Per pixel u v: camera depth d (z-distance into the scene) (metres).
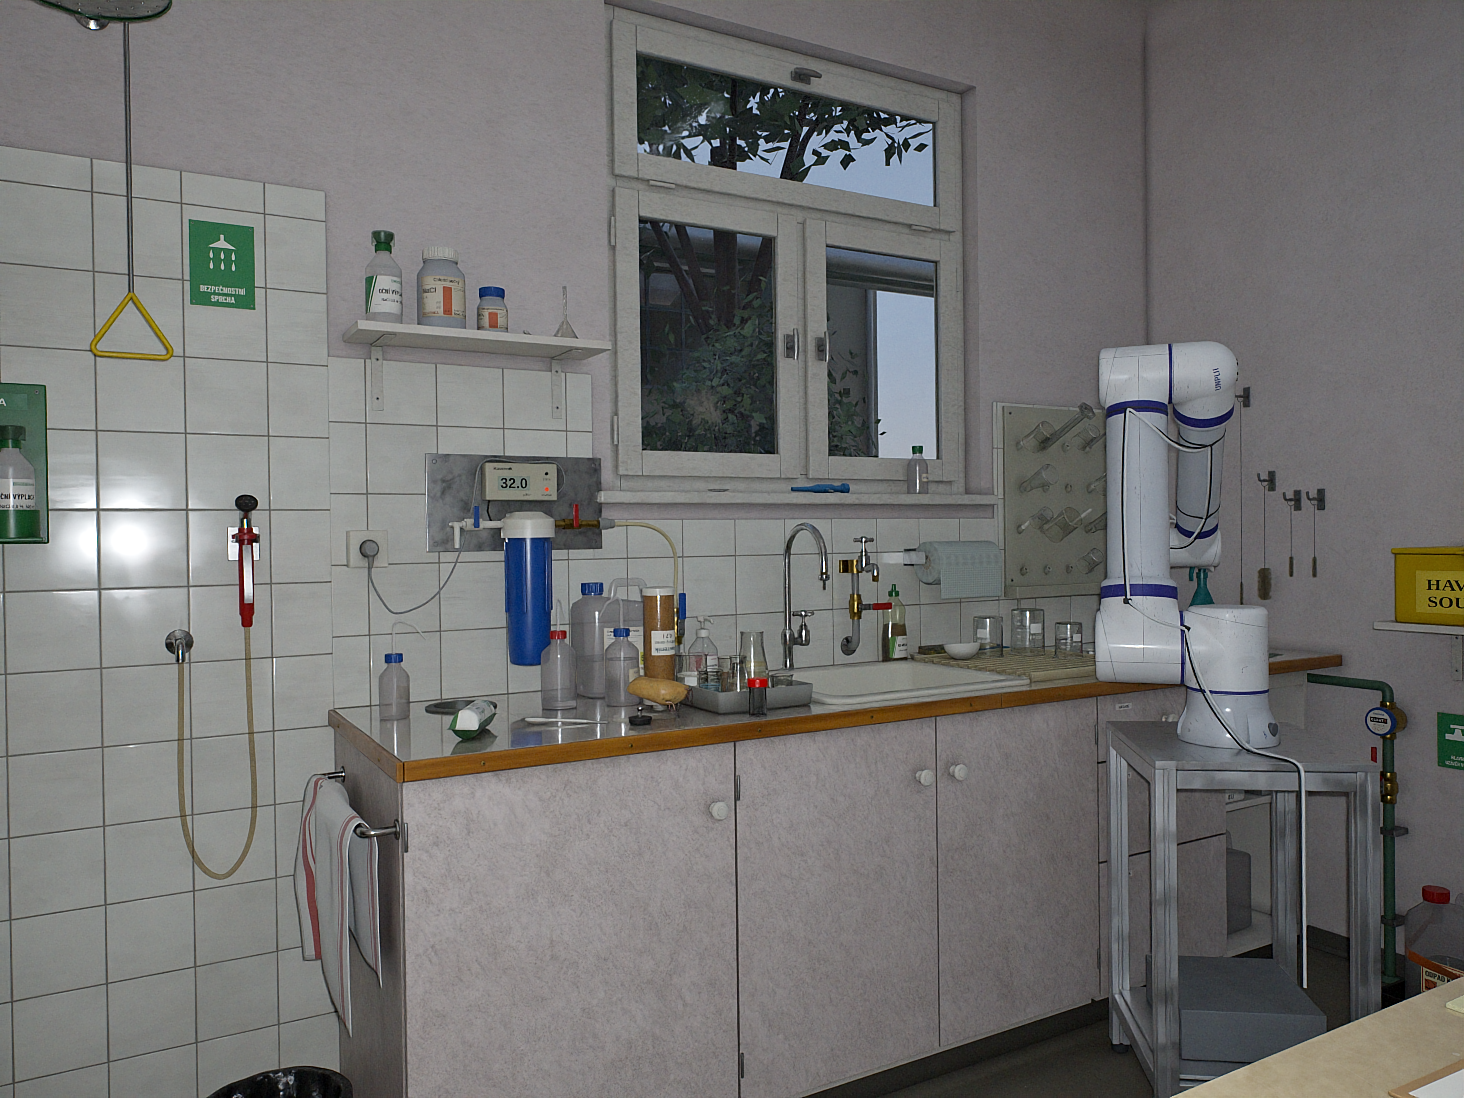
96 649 2.064
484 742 1.883
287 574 2.235
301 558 2.249
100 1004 2.068
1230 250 3.308
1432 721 2.821
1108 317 3.483
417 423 2.369
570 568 2.549
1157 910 2.079
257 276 2.206
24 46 2.012
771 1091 2.101
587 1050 1.908
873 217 3.065
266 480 2.215
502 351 2.424
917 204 3.144
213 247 2.161
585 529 2.561
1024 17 3.295
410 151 2.368
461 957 1.795
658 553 2.664
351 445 2.299
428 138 2.388
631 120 2.684
